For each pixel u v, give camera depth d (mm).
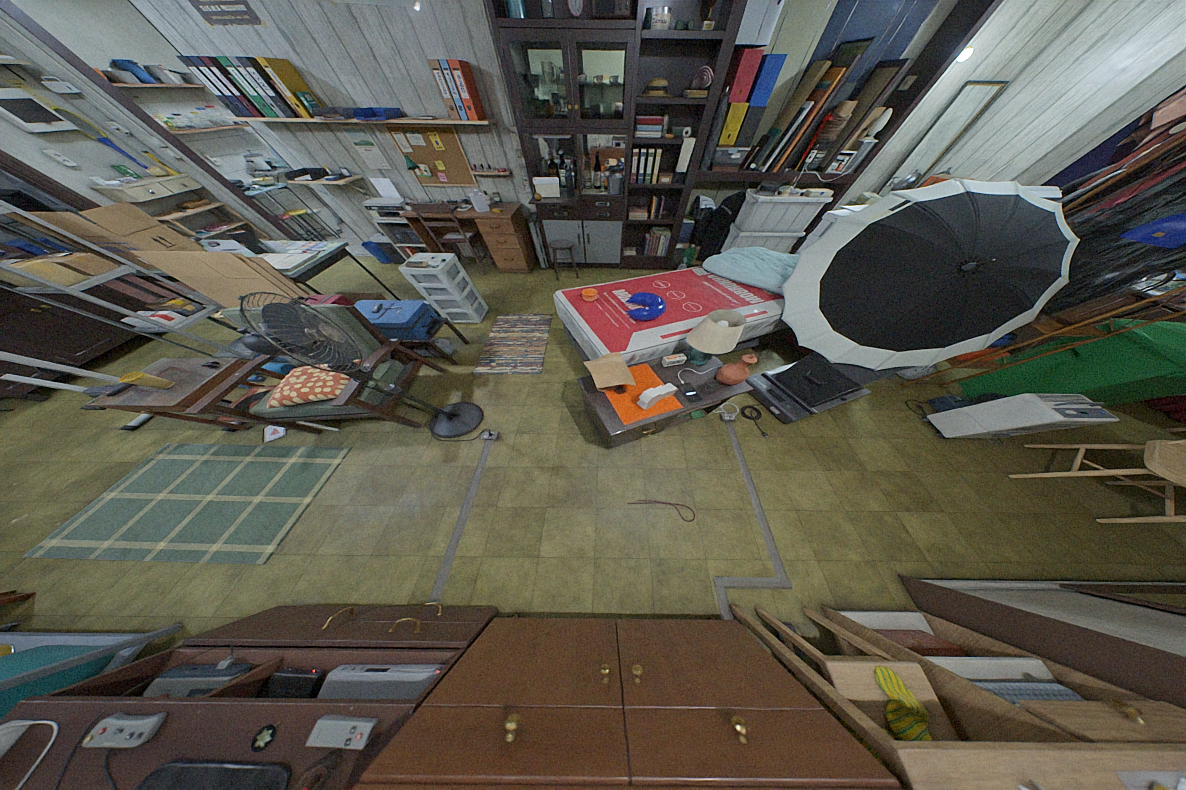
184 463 1505
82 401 1794
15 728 551
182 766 525
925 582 1088
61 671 846
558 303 1568
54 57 1820
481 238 3054
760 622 1080
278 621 930
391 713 580
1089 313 1278
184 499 1375
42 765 532
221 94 1839
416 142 2241
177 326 1666
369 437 1631
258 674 725
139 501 1366
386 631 874
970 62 1797
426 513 1344
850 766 462
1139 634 749
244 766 526
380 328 1613
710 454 1576
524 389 1901
